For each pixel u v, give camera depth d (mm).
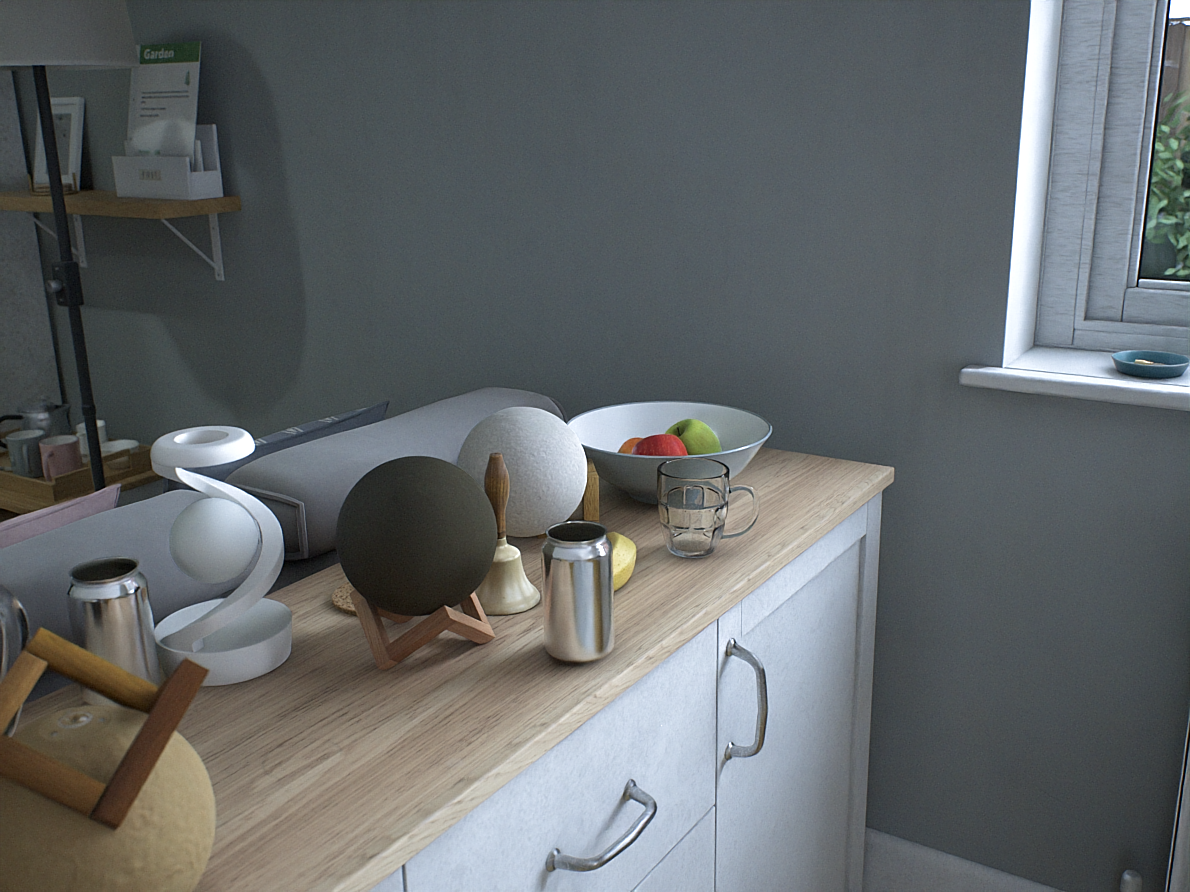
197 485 1102
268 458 1417
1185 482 1573
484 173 2083
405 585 1047
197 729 994
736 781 1361
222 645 1078
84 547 1152
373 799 889
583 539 1118
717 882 1356
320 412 2470
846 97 1696
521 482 1288
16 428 2770
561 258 2038
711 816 1316
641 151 1900
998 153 1600
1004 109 1582
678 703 1207
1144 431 1586
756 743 1301
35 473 2575
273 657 1089
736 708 1332
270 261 2440
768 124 1770
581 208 1990
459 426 1568
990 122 1596
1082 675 1715
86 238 2764
